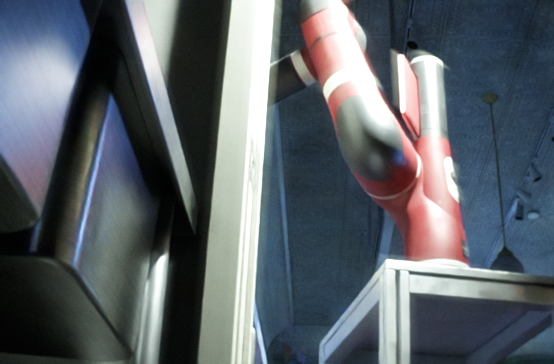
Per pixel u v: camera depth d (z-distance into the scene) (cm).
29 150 66.4
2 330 100.7
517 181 720.6
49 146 71.2
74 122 84.8
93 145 86.0
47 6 67.7
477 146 671.7
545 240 828.4
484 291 134.1
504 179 718.5
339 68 164.0
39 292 86.6
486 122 639.1
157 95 94.3
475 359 170.0
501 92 601.8
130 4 79.3
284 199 768.9
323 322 1076.5
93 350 105.2
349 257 883.3
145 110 103.3
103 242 90.1
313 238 844.1
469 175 715.1
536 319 144.6
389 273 132.2
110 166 91.4
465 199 755.2
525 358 1087.2
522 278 136.4
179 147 109.6
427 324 156.7
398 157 157.7
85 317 93.0
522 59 564.3
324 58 167.6
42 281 83.5
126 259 100.6
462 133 655.3
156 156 113.5
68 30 73.8
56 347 105.4
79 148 84.2
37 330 99.3
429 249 156.7
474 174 713.2
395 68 456.2
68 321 94.9
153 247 117.4
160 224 119.3
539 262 879.5
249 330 123.8
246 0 148.0
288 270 916.9
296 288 970.6
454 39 550.3
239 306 120.8
